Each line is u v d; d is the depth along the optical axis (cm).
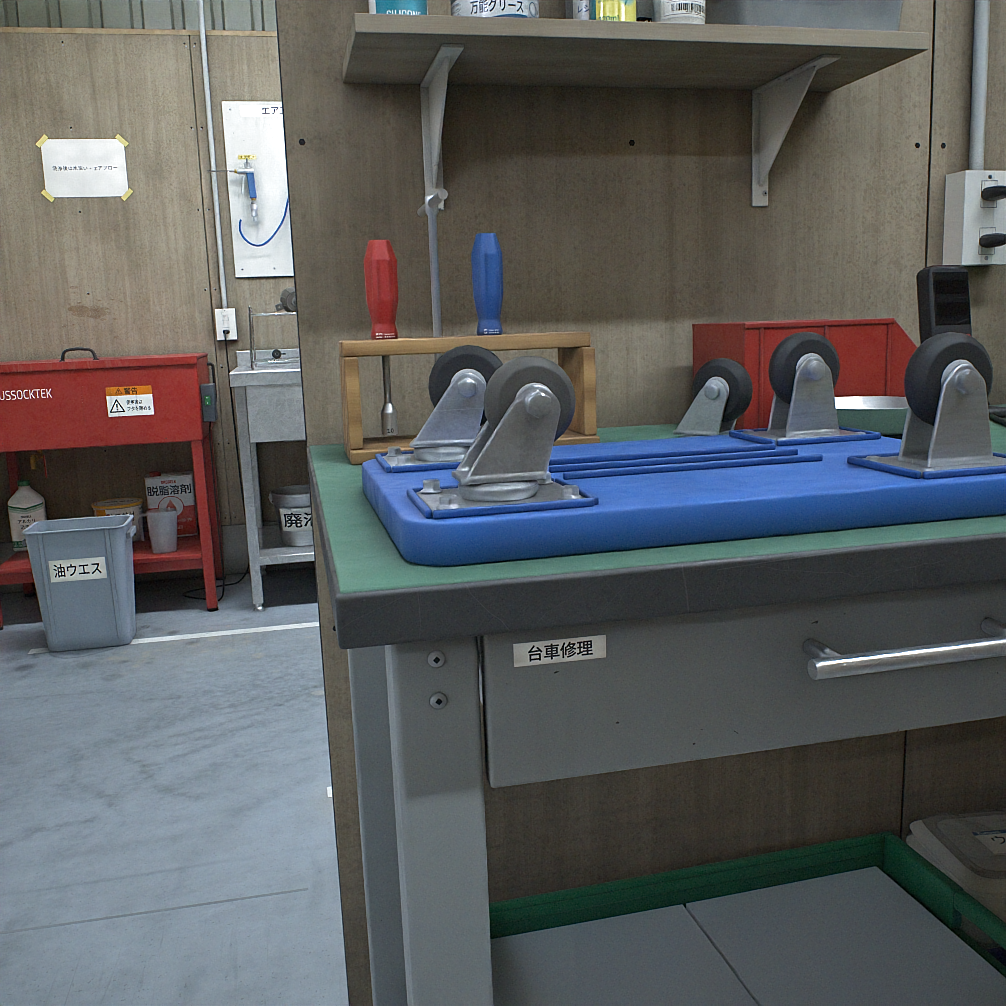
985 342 135.8
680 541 58.2
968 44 127.6
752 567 55.7
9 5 366.1
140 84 365.8
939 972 94.0
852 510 60.6
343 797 126.8
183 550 354.9
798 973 94.9
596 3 101.9
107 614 313.0
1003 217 128.6
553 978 95.5
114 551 309.0
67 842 193.7
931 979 93.1
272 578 396.8
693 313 125.8
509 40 97.2
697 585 55.2
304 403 117.2
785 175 125.2
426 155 114.8
